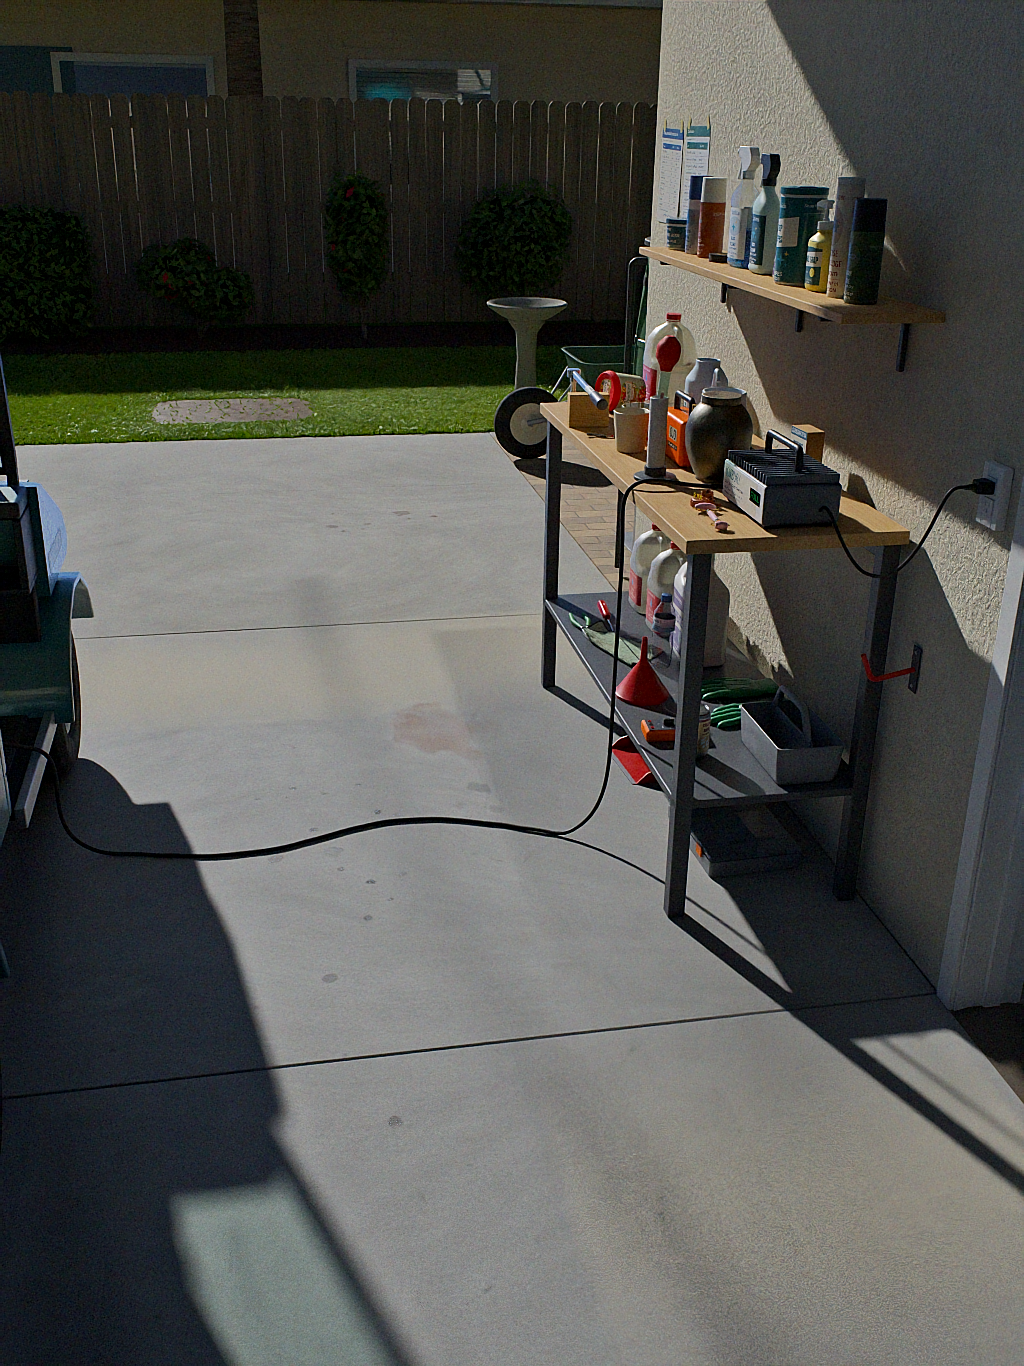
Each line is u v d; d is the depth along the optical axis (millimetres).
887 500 2874
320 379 8983
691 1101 2462
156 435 7364
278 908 3039
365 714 4028
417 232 11165
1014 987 2727
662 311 4339
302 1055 2566
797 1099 2471
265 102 10562
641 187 11375
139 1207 2205
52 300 9972
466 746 3834
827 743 3054
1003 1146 2365
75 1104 2431
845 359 3034
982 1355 1963
